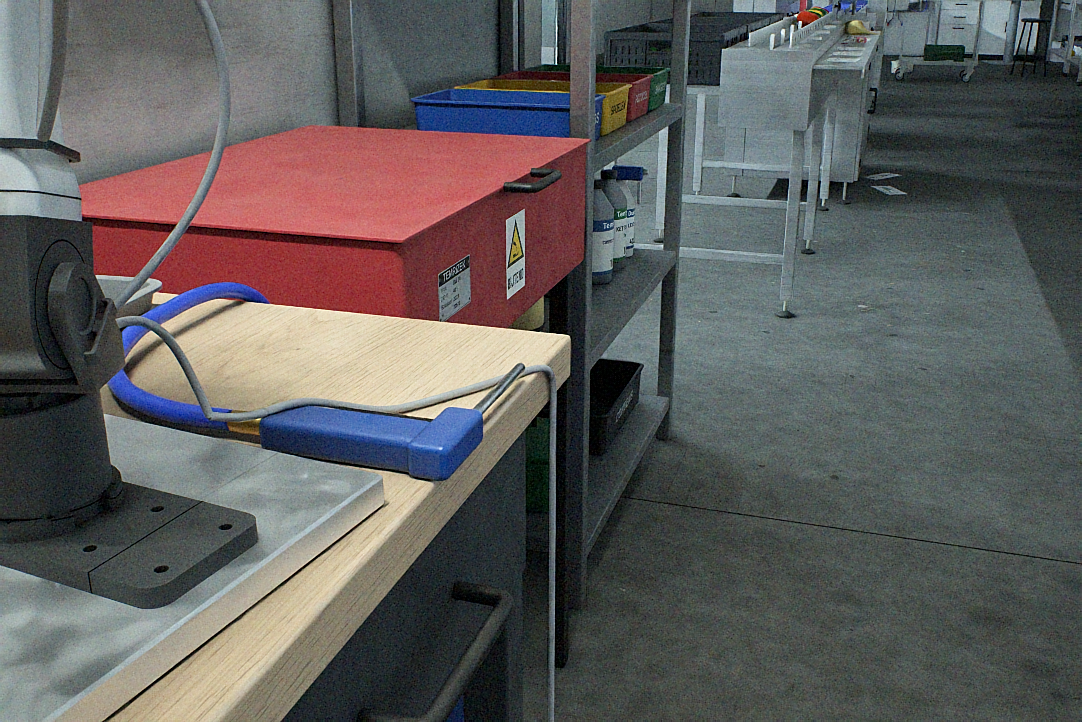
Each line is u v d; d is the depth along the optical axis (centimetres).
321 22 180.0
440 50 227.7
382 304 104.9
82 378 46.1
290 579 49.8
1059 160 690.6
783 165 544.5
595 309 217.5
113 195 120.7
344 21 182.0
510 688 88.1
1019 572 218.6
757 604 207.4
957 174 642.4
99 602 44.6
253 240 107.1
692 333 361.2
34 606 44.4
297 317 87.1
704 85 358.6
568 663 189.6
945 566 220.8
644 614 204.0
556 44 1272.0
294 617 46.9
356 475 55.9
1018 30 1418.6
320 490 54.3
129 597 44.3
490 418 67.8
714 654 192.2
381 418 62.0
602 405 269.1
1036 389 313.9
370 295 105.0
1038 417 294.3
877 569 219.6
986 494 251.1
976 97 1028.7
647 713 176.9
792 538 231.4
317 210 113.5
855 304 392.9
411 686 62.4
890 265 444.8
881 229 506.2
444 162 141.7
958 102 989.6
